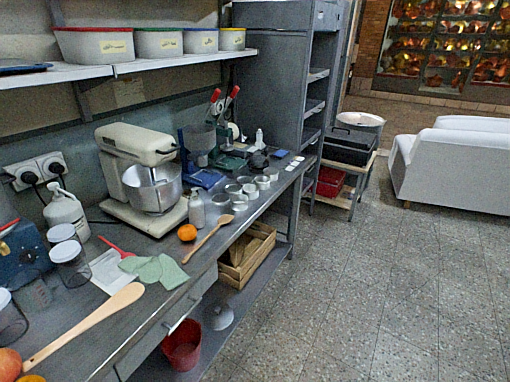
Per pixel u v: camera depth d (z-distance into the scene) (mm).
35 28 866
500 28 6665
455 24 7067
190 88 1515
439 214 2622
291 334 1577
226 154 1667
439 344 1545
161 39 1019
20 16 828
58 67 793
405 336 1579
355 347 1519
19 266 780
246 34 1611
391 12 6465
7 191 919
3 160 887
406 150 2669
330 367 1428
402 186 2627
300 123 1667
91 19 994
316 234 2339
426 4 7151
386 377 1393
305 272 1977
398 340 1558
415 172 2512
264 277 1730
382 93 6792
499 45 6814
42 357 638
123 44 901
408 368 1433
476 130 2301
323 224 2458
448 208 2713
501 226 2482
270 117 1767
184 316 847
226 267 1590
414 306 1750
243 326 1613
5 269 752
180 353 1318
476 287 1890
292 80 1589
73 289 810
